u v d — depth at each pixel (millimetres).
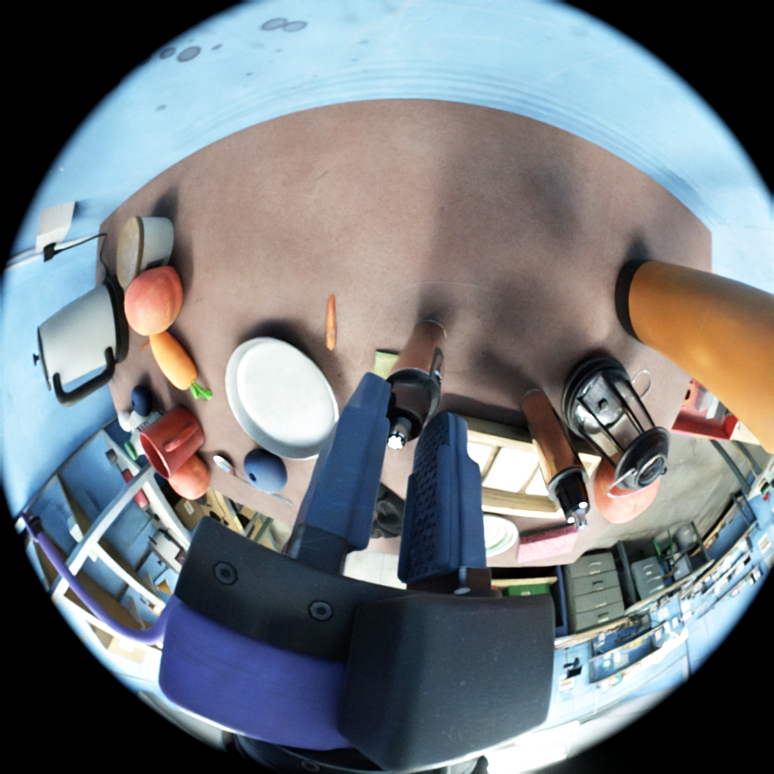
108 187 103
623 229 149
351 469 73
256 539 1412
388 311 220
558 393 222
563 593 1260
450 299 208
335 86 110
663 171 86
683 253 132
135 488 559
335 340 233
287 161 172
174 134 97
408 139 156
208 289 236
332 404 252
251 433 275
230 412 299
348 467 73
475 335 216
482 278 197
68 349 149
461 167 161
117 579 471
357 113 146
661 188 111
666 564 1469
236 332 251
